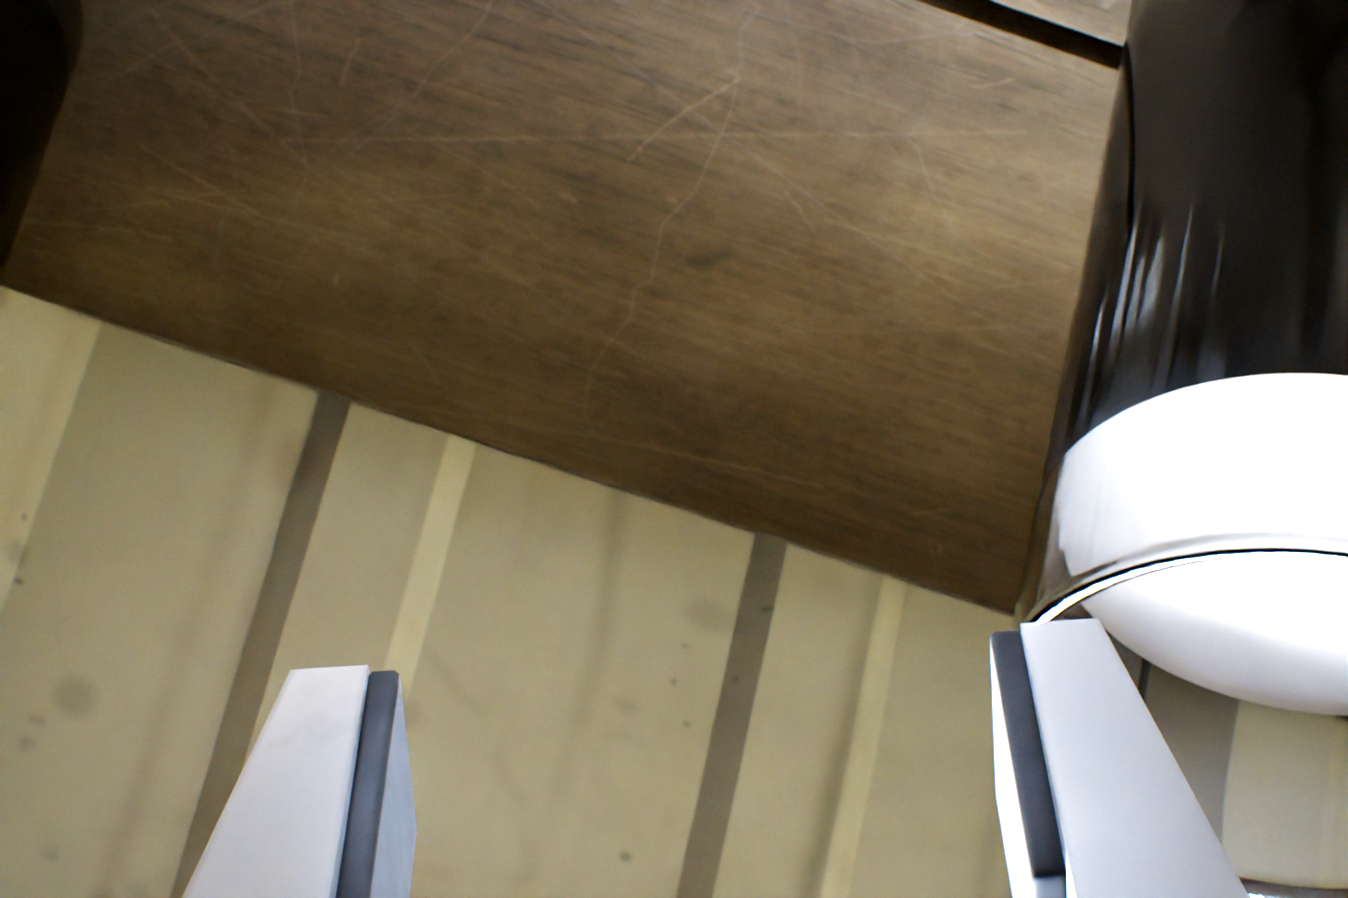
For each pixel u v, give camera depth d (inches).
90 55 22.03
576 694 24.76
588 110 21.60
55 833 23.24
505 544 25.23
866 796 24.93
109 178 22.90
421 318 23.41
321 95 21.93
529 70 21.43
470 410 24.06
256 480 24.98
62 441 24.74
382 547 24.79
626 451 24.09
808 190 21.79
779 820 24.49
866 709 25.18
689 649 25.17
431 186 22.39
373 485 25.02
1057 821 8.90
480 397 23.93
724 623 25.35
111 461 24.76
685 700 24.96
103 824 23.36
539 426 24.05
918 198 21.66
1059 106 20.83
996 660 9.69
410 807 9.92
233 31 21.63
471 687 24.58
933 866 24.78
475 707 24.51
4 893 22.94
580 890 24.01
